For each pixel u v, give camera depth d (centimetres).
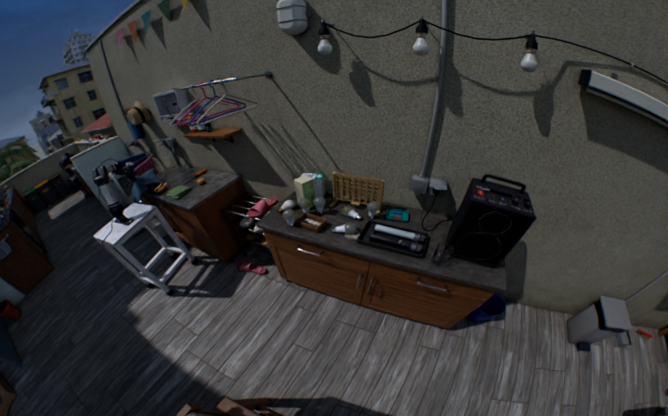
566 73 46.1
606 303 83.0
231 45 95.5
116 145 223.2
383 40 71.1
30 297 143.7
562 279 106.5
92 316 140.7
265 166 155.1
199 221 150.7
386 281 113.2
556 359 93.4
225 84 117.2
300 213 128.0
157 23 93.6
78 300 152.4
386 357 123.1
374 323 144.8
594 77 36.8
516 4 36.8
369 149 113.8
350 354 127.2
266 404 93.9
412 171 111.9
